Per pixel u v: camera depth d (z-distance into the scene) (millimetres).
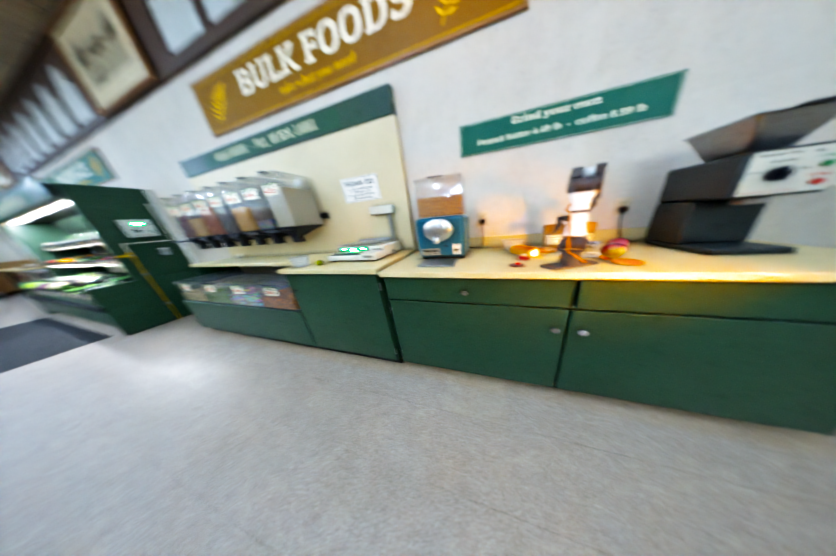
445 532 608
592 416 895
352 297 1139
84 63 1754
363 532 624
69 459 935
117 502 758
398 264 1108
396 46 1056
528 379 989
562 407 948
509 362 980
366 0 1015
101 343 2076
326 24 1111
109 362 1710
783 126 601
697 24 756
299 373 1350
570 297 755
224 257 2463
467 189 1257
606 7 804
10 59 2004
